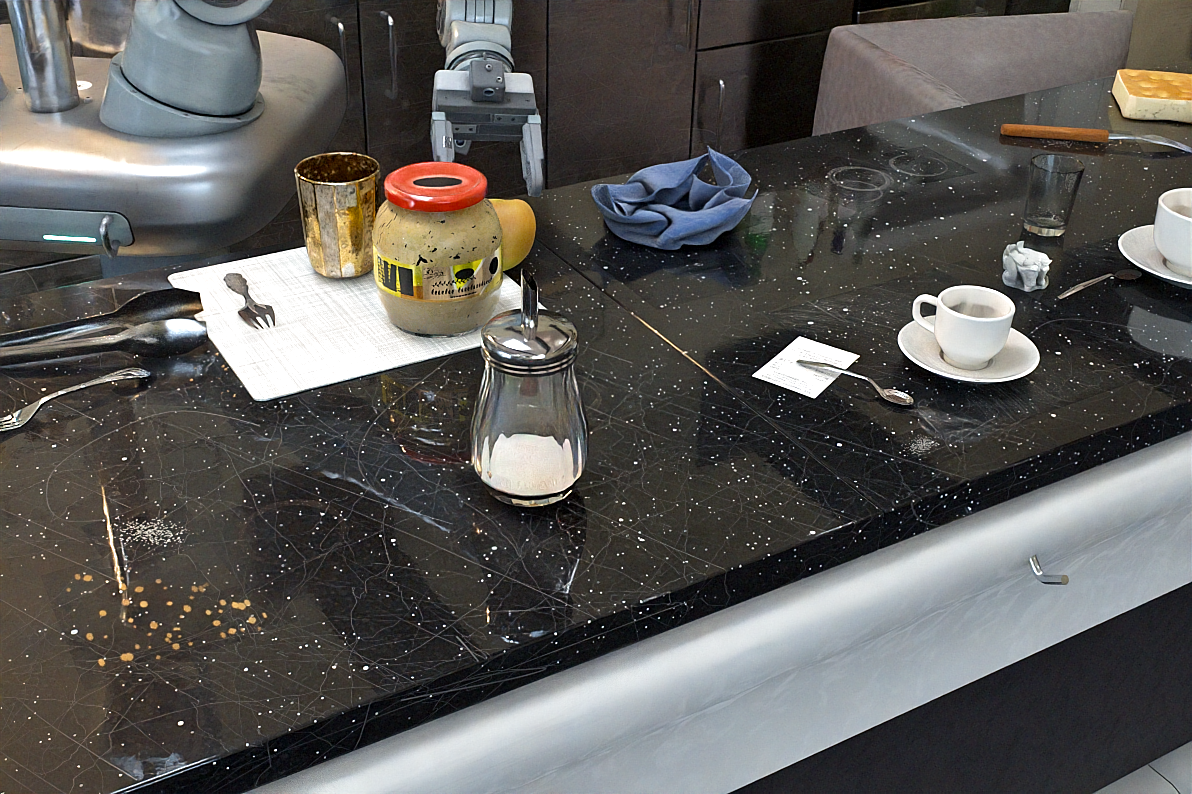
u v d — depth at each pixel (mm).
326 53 1616
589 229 1369
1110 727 1466
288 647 833
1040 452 1042
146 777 742
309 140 1468
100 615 853
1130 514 1108
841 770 1223
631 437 1044
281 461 1004
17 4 1340
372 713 801
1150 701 1487
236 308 1200
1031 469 1042
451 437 1037
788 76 2915
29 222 1322
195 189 1312
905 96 2463
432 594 880
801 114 2983
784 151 1567
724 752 1096
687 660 905
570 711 865
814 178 1500
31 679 804
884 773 1265
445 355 1144
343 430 1042
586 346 1164
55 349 1104
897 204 1444
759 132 2945
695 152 2879
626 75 2702
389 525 941
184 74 1320
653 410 1079
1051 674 1343
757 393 1105
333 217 1204
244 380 1096
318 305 1209
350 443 1027
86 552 906
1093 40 2841
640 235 1352
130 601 866
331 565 902
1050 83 2786
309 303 1211
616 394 1098
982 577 1038
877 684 1167
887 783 1276
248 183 1342
